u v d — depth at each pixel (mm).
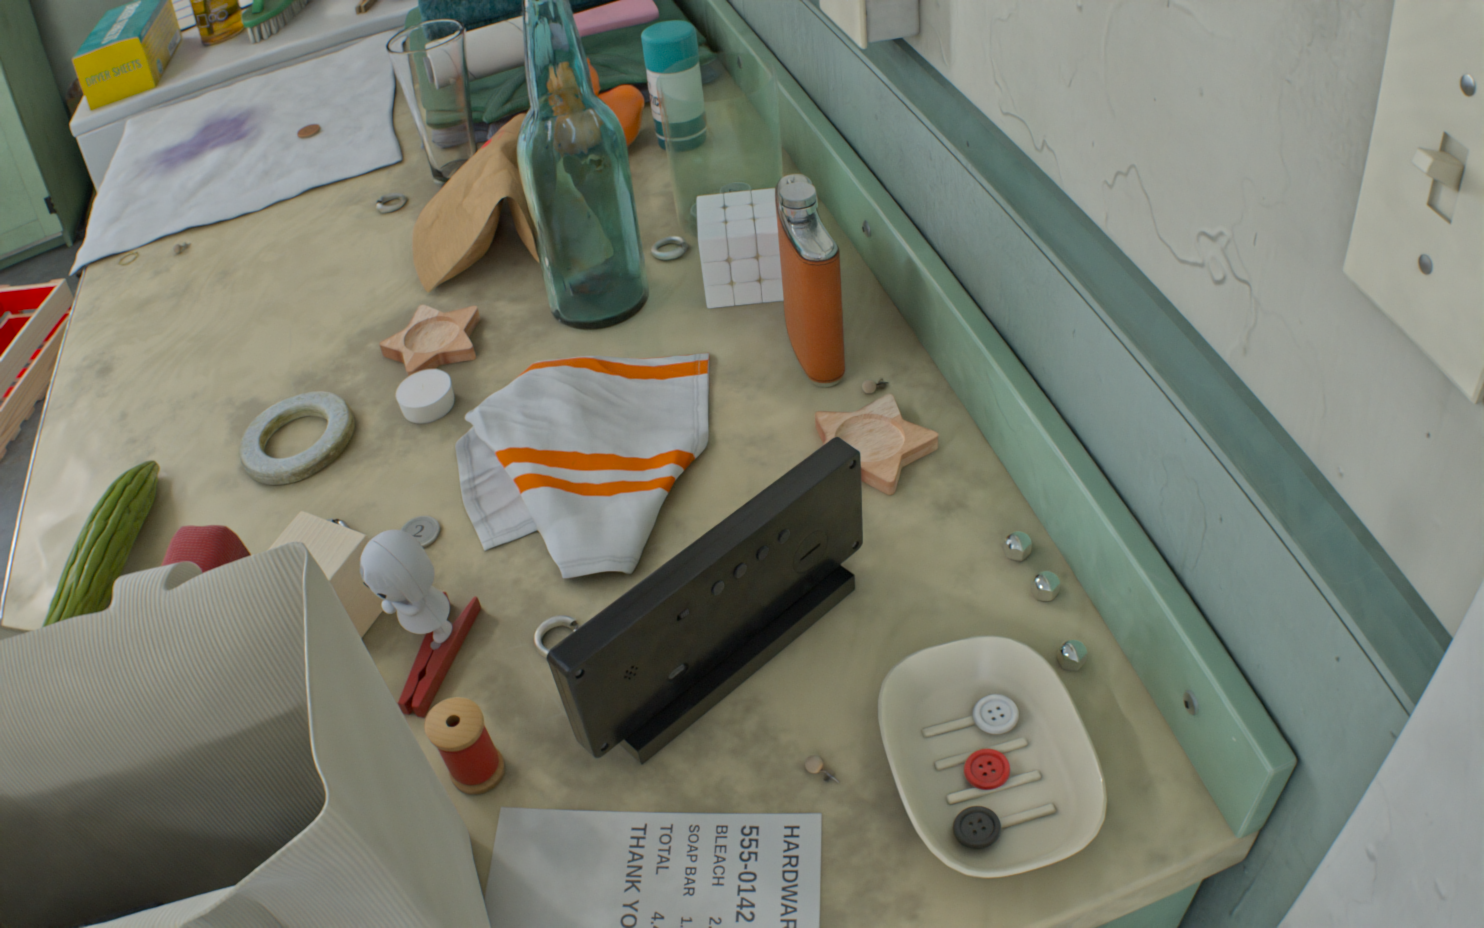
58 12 2740
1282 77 350
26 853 426
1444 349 304
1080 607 591
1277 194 375
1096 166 497
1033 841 494
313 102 1115
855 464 571
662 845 512
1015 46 535
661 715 550
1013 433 637
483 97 1008
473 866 499
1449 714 317
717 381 739
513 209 827
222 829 457
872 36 634
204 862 475
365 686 398
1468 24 251
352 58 1191
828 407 714
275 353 805
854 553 630
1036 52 516
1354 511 379
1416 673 349
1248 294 412
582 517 640
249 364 799
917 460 676
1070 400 595
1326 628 413
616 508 647
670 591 514
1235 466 446
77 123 1181
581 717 509
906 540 633
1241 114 380
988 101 585
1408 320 317
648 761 546
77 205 2921
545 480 654
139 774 410
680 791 533
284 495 697
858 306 783
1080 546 587
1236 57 371
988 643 552
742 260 767
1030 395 618
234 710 408
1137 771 519
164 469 725
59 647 380
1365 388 356
